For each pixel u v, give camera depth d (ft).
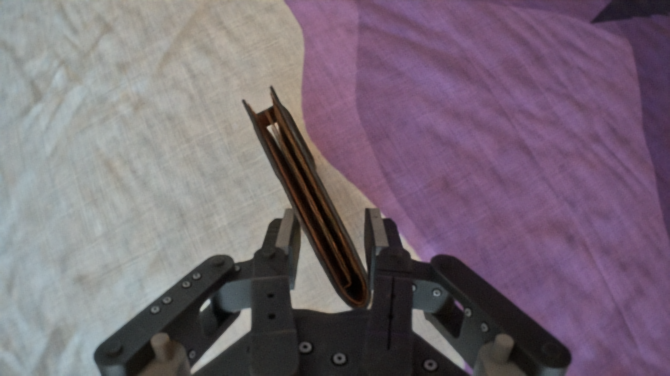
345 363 0.302
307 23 0.970
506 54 0.926
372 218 0.544
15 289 0.829
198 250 0.837
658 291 0.763
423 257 0.813
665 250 0.785
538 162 0.854
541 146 0.863
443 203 0.840
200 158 0.890
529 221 0.821
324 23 0.967
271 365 0.268
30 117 0.945
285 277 0.384
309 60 0.942
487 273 0.798
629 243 0.796
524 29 0.944
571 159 0.852
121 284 0.824
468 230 0.823
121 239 0.850
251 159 0.884
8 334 0.801
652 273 0.775
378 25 0.960
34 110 0.949
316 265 0.819
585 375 0.731
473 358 0.371
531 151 0.861
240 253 0.832
